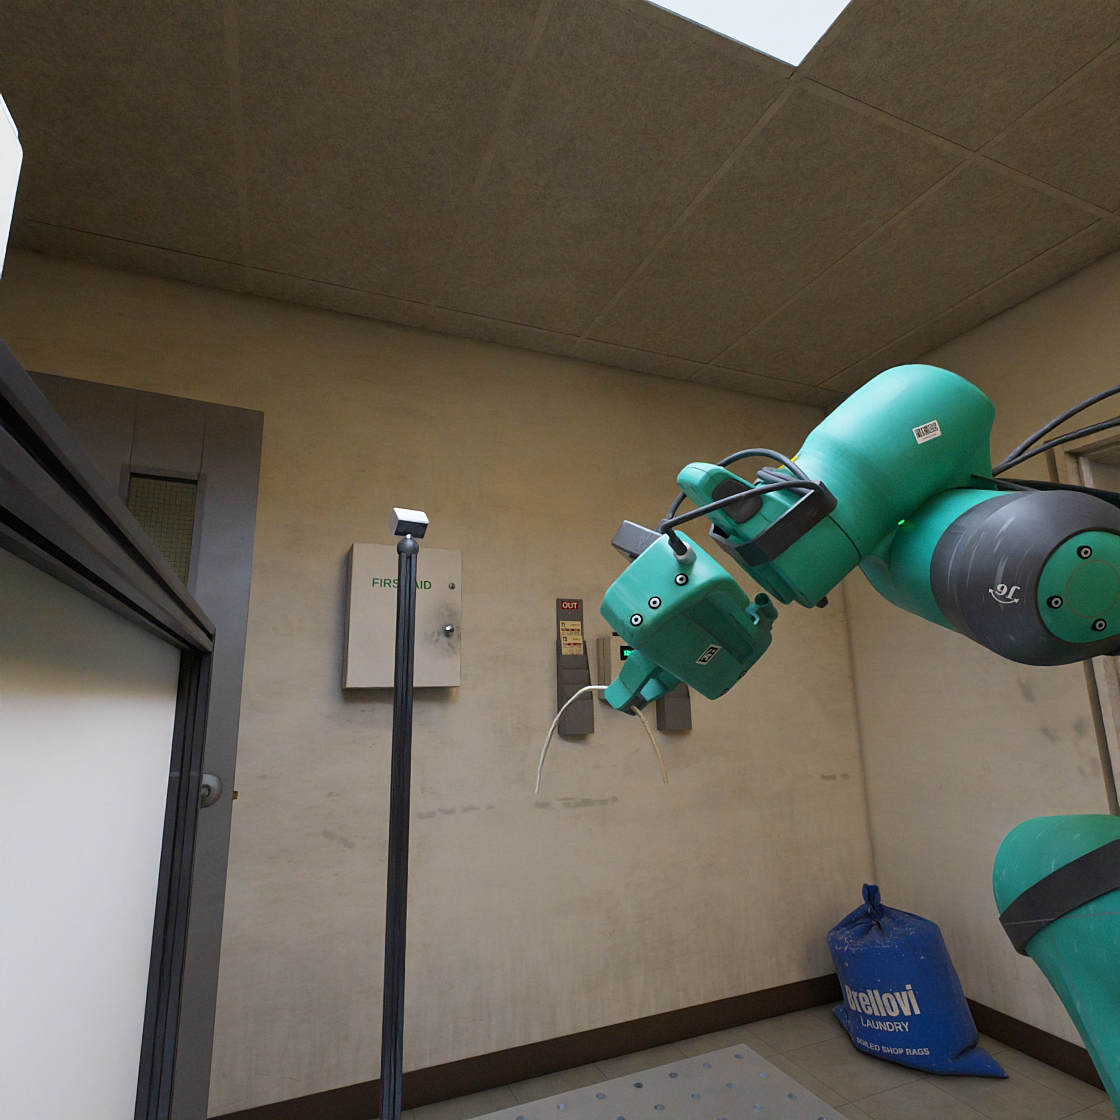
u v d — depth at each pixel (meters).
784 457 0.444
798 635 2.912
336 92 1.525
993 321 2.484
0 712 0.246
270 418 2.217
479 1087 2.056
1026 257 2.151
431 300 2.324
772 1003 2.504
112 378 2.055
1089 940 0.367
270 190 1.814
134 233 1.971
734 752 2.664
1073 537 0.344
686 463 2.860
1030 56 1.467
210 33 1.386
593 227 1.979
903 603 0.462
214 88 1.510
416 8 1.342
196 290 2.206
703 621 0.434
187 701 0.708
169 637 0.561
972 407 0.418
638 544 0.499
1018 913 0.416
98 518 0.265
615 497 2.685
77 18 1.351
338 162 1.724
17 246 2.018
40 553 0.244
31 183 1.776
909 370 0.432
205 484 1.755
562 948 2.244
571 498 2.605
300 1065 1.891
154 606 0.380
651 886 2.413
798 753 2.786
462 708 2.274
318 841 2.022
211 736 1.653
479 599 2.375
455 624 2.169
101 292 2.092
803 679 2.874
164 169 1.737
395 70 1.474
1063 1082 2.050
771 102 1.570
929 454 0.417
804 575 0.426
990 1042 2.290
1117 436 2.098
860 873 2.787
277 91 1.520
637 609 0.391
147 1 1.320
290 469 2.209
